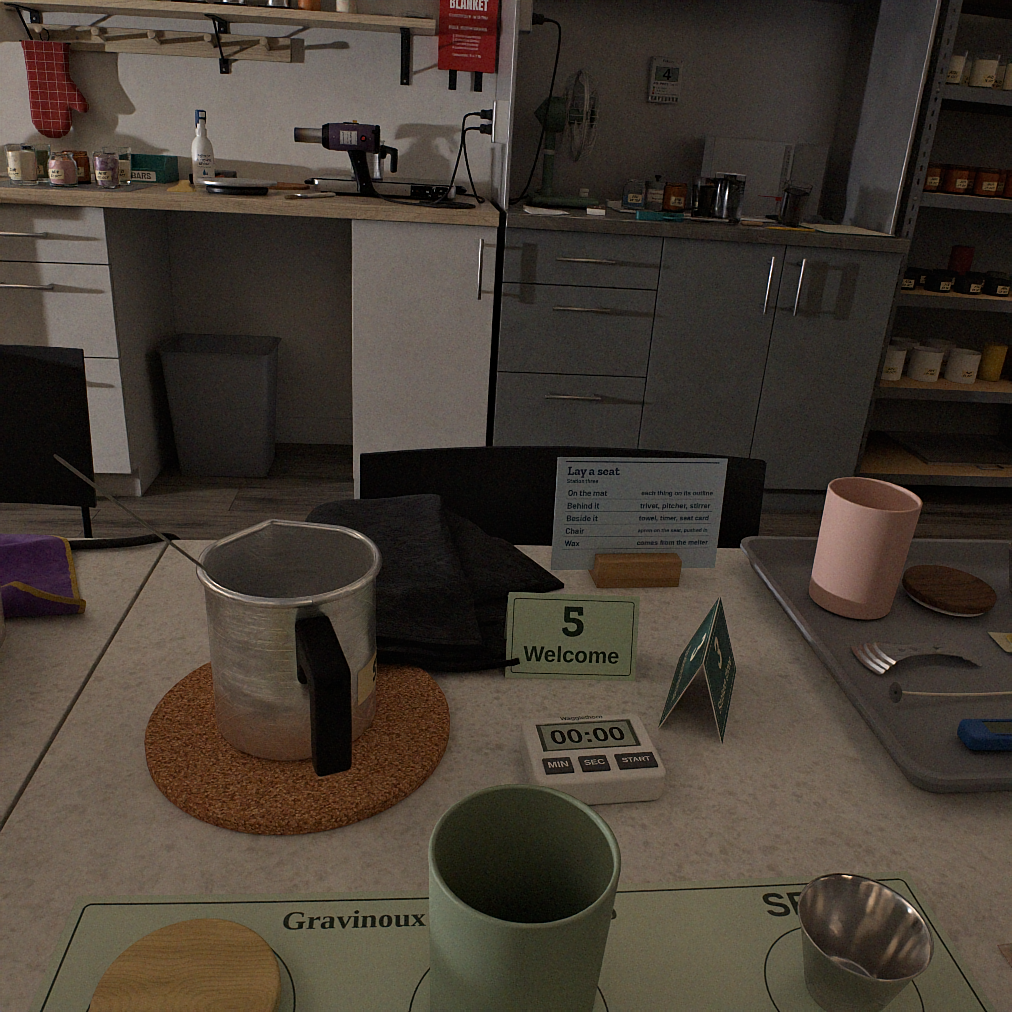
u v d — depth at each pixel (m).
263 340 2.907
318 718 0.451
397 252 2.393
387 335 2.482
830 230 2.543
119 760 0.519
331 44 2.698
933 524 2.881
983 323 3.286
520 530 0.924
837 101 2.910
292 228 2.905
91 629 0.647
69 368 1.158
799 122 2.926
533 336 2.525
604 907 0.323
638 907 0.444
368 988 0.391
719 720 0.575
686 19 2.765
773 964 0.416
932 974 0.415
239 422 2.772
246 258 2.928
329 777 0.505
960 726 0.584
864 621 0.734
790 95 2.888
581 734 0.542
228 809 0.476
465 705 0.594
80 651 0.620
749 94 2.875
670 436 2.693
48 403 1.170
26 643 0.624
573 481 0.745
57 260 2.309
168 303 2.900
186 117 2.737
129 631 0.649
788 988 0.404
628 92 2.836
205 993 0.366
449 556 0.723
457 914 0.317
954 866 0.483
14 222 2.260
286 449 3.126
